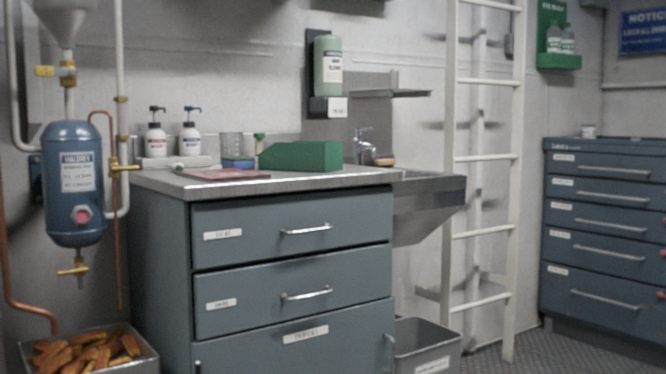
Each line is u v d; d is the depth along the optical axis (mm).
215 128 1736
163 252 1340
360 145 1958
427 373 1753
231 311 1274
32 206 1466
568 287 2604
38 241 1483
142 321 1540
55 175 1219
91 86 1519
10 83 1185
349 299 1464
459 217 2398
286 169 1488
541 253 2730
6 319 1457
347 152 2026
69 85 1244
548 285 2692
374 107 2067
